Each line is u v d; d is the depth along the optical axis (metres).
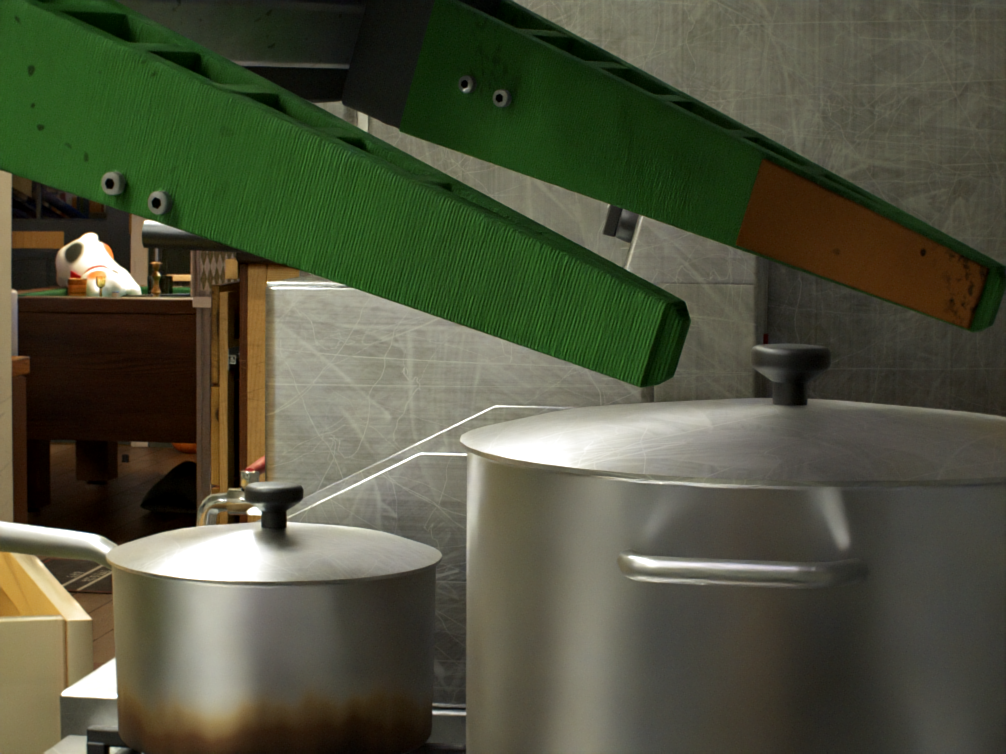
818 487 0.820
